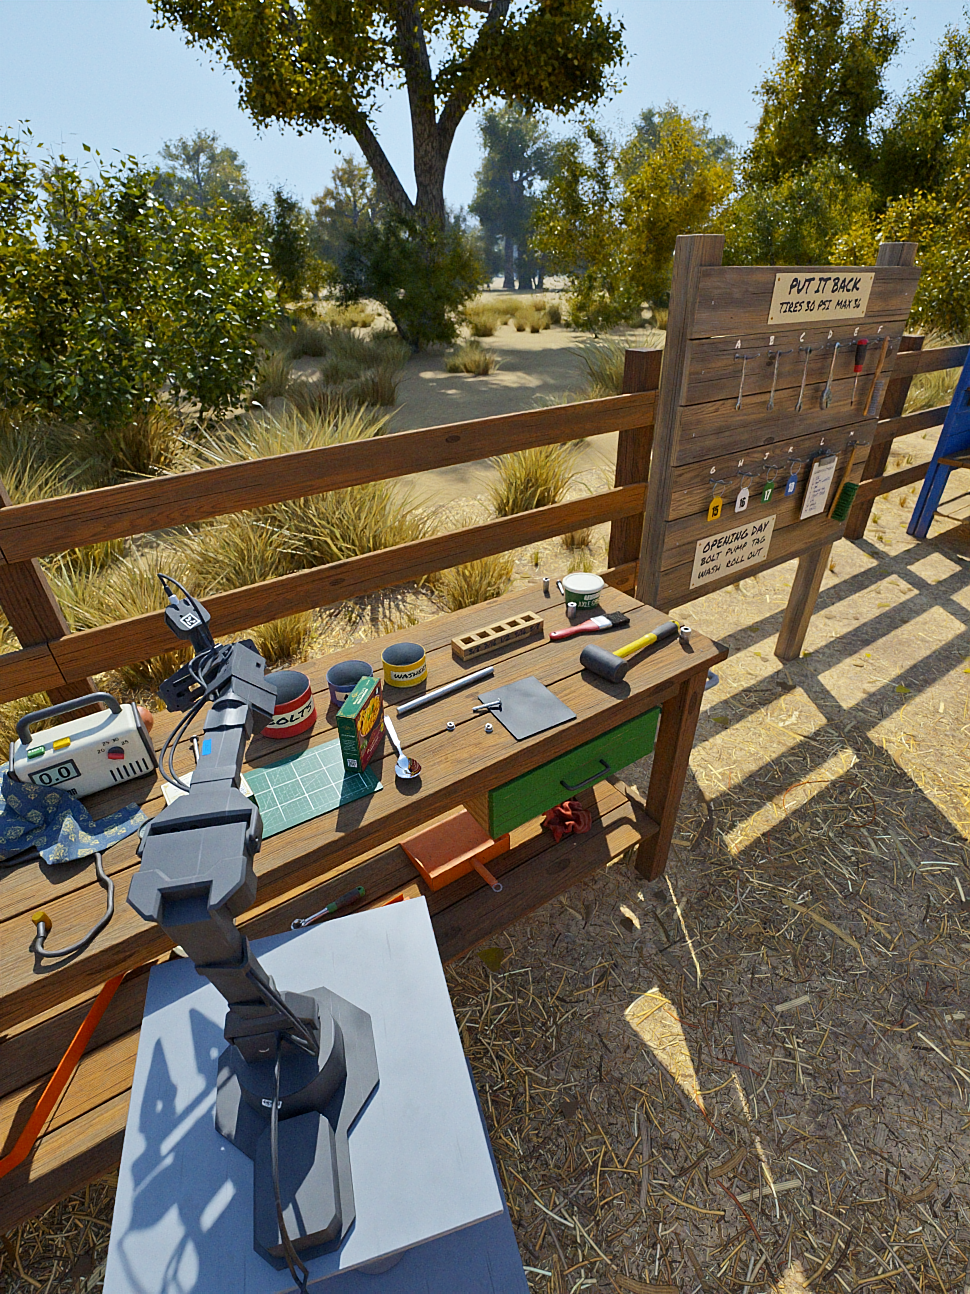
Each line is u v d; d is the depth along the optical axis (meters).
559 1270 1.135
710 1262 1.134
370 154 17.221
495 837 1.312
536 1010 1.566
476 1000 1.593
